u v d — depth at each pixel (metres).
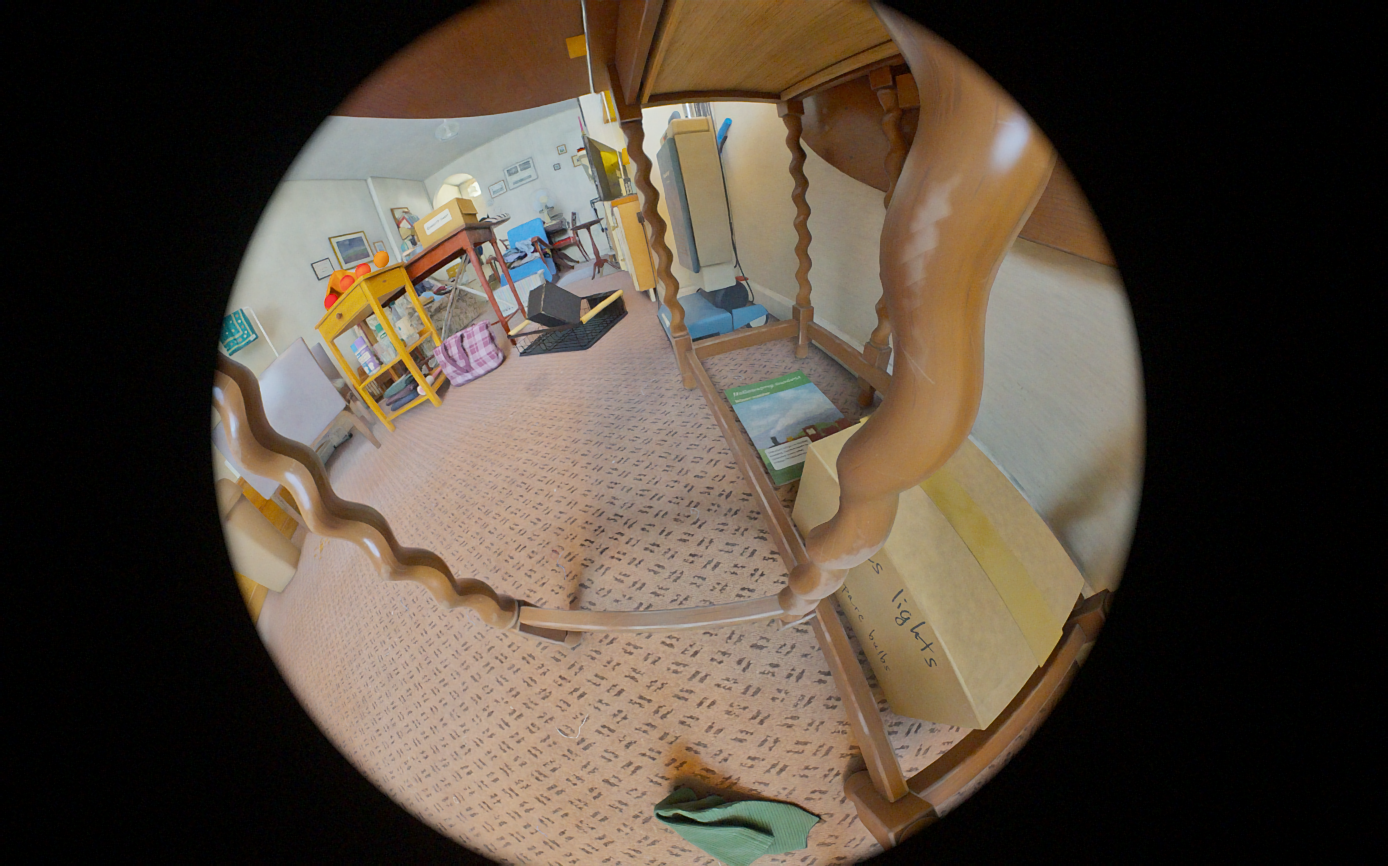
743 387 0.649
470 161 2.452
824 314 0.671
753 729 0.202
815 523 0.319
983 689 0.071
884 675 0.187
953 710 0.083
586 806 0.133
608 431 0.641
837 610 0.285
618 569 0.395
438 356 1.017
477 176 2.671
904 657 0.157
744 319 0.818
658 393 0.712
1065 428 0.142
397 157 1.350
